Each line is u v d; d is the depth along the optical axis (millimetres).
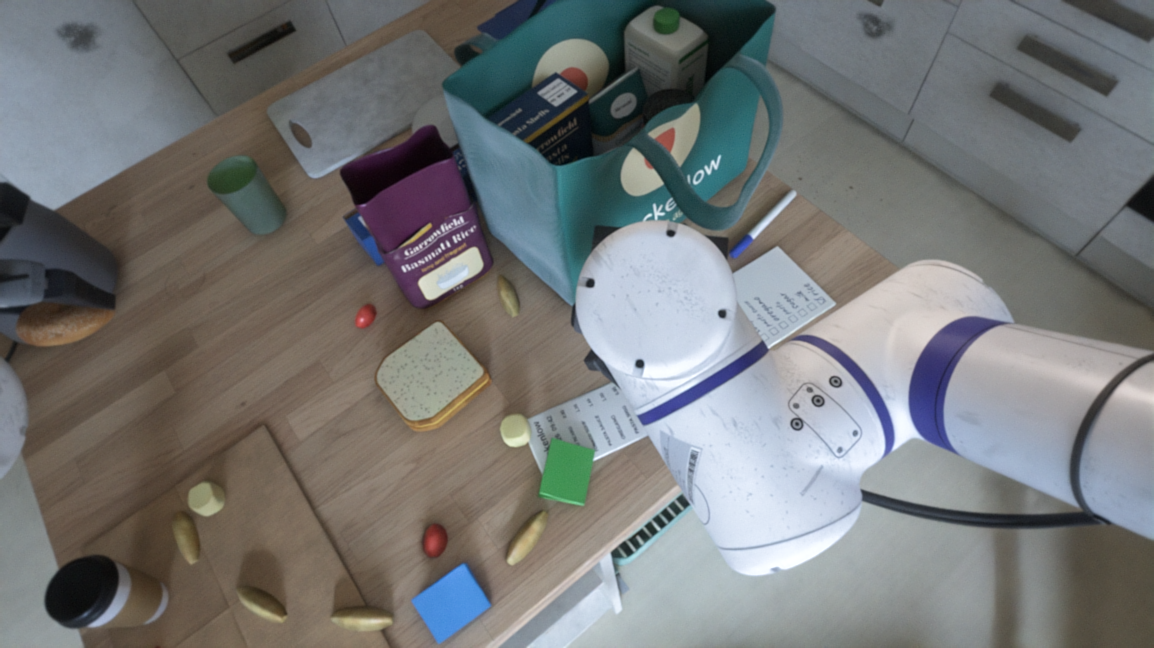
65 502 744
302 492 719
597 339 391
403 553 679
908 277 444
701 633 1427
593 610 1380
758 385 392
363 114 1006
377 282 855
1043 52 1471
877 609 1416
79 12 1686
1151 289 1670
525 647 1014
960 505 1504
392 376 751
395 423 753
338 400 775
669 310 385
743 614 1437
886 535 1489
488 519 688
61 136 1858
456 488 708
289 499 716
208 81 2019
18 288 539
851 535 1497
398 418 756
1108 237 1629
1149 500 269
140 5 1764
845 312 441
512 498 697
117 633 662
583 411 736
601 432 722
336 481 725
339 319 832
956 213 1904
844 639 1393
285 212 933
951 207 1916
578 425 729
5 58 1650
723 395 387
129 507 734
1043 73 1524
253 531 702
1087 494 298
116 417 794
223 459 747
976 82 1674
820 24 1967
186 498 728
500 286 816
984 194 1915
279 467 736
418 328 814
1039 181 1694
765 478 382
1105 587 1389
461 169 860
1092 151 1537
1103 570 1406
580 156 785
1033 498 1495
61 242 804
